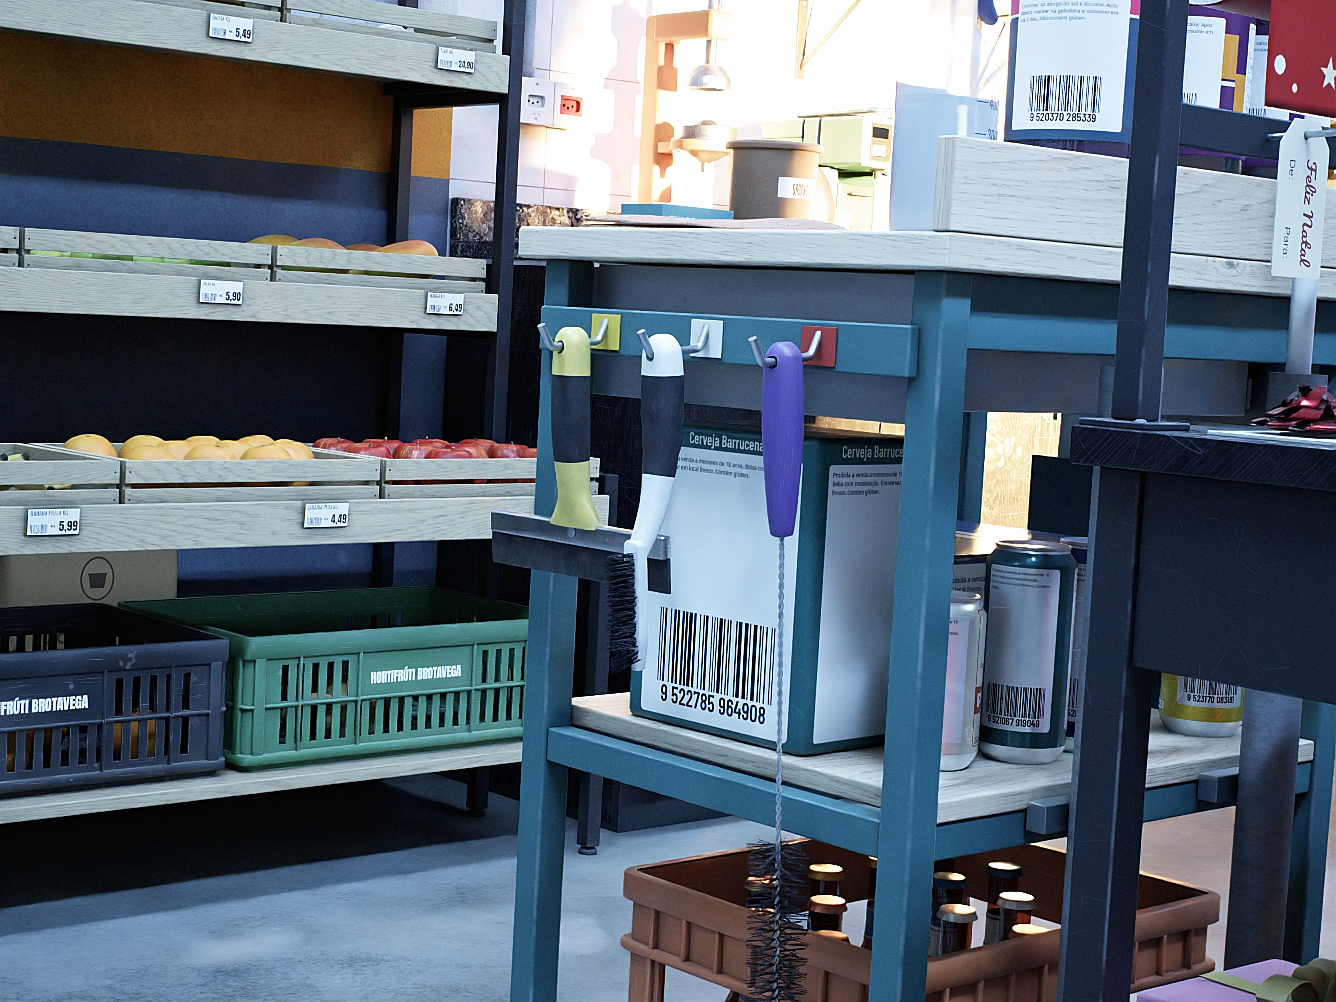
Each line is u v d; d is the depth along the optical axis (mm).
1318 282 1671
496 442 3414
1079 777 1256
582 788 3259
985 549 1759
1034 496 2000
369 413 3632
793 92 4195
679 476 1661
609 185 3920
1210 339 1617
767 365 1448
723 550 1628
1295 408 1190
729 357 1547
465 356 3679
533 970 1741
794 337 1499
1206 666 1196
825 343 1475
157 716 2803
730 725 1627
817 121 3864
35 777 2705
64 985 2530
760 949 1504
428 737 3088
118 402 3332
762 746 1611
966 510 2030
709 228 1616
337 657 2980
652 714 1688
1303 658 1152
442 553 3736
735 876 1833
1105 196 1491
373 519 2934
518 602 3582
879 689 1626
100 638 3118
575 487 1627
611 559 1522
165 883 2983
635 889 1740
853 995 1574
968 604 1552
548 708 1725
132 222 3318
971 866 1968
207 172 3393
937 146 1399
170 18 2982
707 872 1811
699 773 1595
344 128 3547
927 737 1443
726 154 3764
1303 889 1768
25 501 2625
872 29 4319
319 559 3596
